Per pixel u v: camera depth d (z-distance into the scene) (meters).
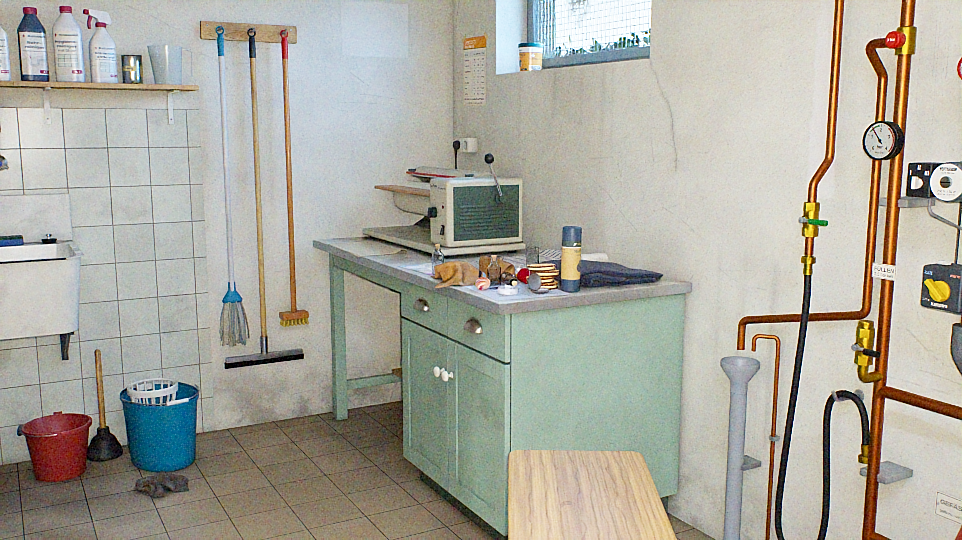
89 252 3.425
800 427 2.441
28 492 3.128
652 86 2.868
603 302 2.602
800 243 2.391
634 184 2.987
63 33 3.161
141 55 3.351
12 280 2.882
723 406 2.698
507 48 3.741
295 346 3.888
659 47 2.824
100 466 3.368
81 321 3.446
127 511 2.974
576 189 3.286
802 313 2.266
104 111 3.380
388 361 4.120
